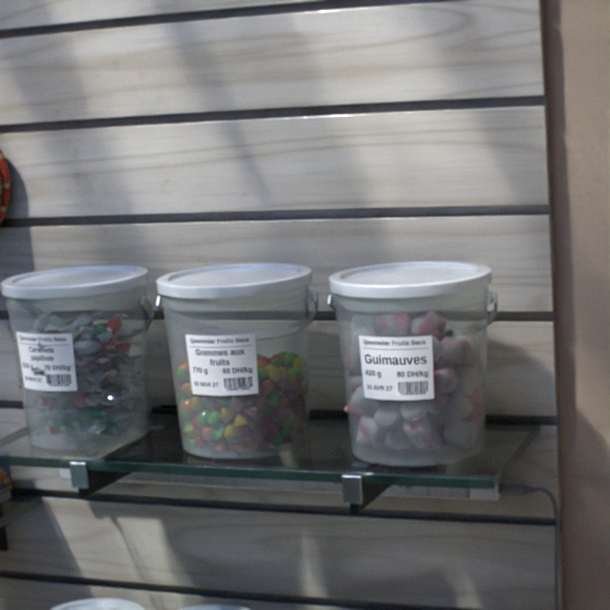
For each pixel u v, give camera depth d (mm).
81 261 1609
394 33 1430
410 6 1419
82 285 1411
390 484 1303
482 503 1488
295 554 1579
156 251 1572
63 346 1424
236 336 1355
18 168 1617
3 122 1613
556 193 1421
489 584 1502
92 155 1579
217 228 1541
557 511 1438
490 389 1463
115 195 1578
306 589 1582
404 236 1466
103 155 1574
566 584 1493
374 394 1315
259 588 1604
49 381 1437
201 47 1509
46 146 1599
